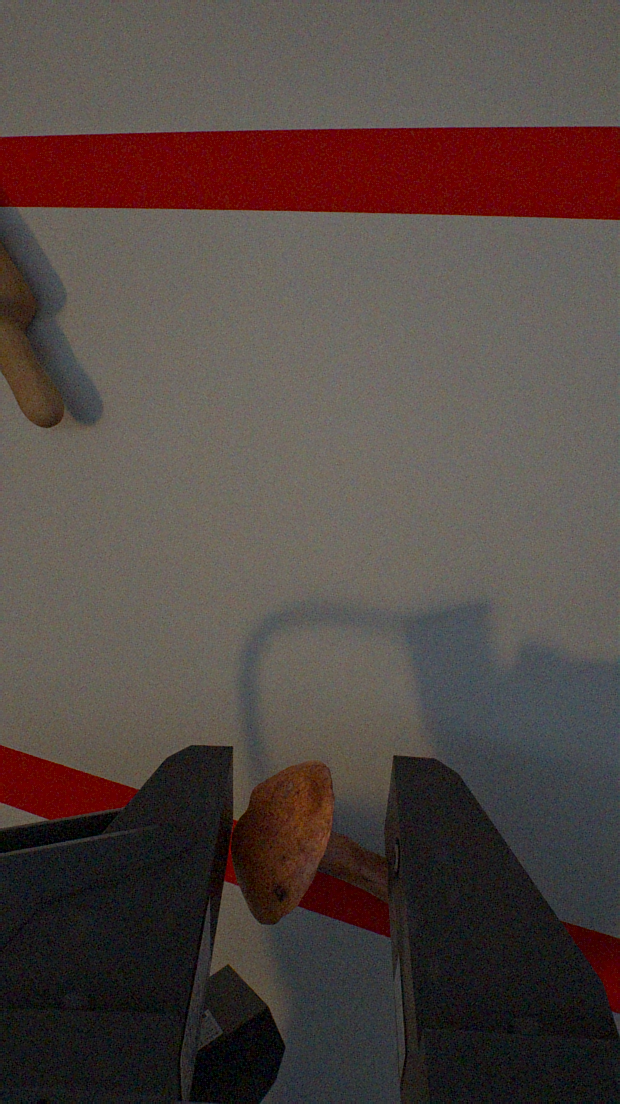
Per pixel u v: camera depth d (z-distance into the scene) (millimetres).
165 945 141
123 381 346
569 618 289
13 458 372
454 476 299
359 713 323
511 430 289
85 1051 117
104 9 329
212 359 329
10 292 329
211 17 313
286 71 304
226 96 314
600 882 296
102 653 366
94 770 375
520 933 147
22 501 373
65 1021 121
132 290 339
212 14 312
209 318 328
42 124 346
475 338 290
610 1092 115
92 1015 122
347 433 312
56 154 345
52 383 336
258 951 353
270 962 352
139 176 332
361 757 325
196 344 331
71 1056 116
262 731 340
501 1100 114
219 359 328
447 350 294
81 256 346
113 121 334
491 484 294
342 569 319
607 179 268
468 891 155
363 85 294
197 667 348
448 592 304
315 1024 347
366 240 301
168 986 134
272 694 336
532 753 300
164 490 344
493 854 164
